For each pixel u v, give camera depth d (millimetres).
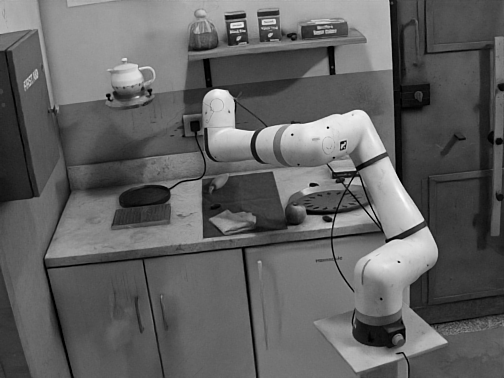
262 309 2458
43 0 2626
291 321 2531
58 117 2801
